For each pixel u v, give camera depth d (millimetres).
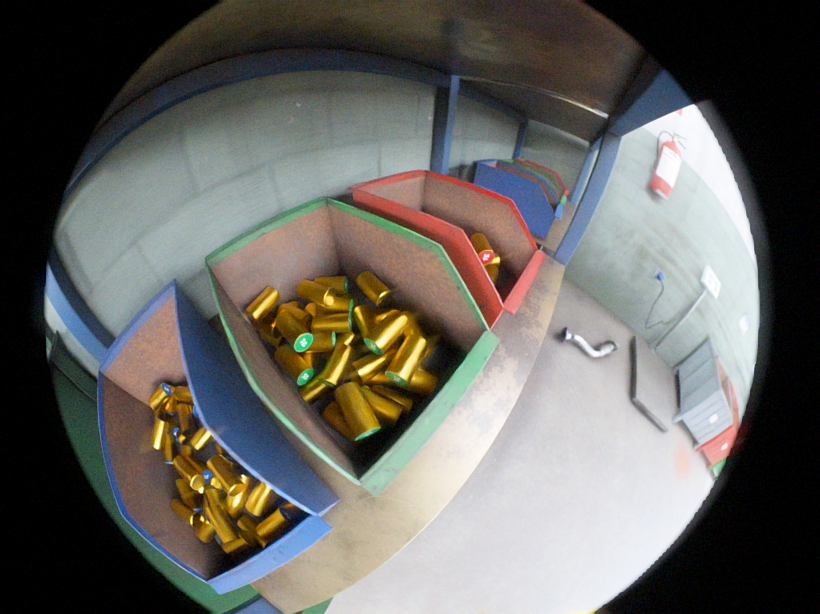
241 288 272
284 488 116
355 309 319
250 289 287
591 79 98
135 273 174
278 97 219
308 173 381
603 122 257
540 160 1111
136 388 142
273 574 91
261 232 255
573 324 1174
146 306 152
